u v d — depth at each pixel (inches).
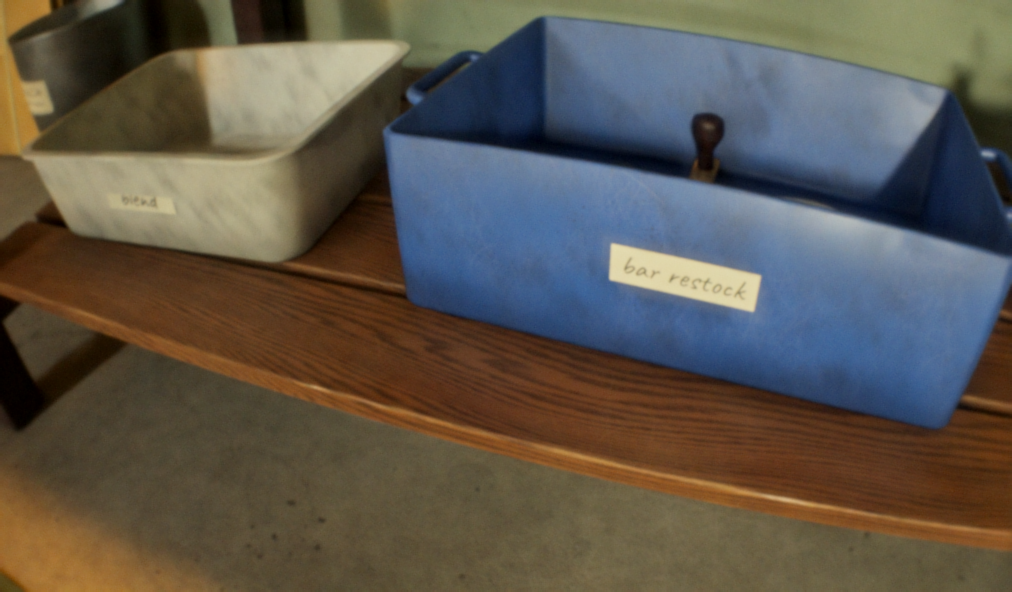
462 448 26.01
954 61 28.89
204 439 26.52
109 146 27.41
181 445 26.25
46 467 25.04
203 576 21.51
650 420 16.88
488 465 25.33
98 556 21.80
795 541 21.79
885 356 15.09
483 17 37.41
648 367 18.32
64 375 29.61
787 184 25.15
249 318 20.59
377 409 17.79
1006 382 16.77
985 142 30.57
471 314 19.79
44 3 42.94
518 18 36.77
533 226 17.14
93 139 26.41
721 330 16.70
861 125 22.53
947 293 13.44
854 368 15.68
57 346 31.34
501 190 16.87
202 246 23.10
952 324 13.79
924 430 15.81
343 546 22.68
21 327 32.73
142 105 29.06
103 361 30.36
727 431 16.44
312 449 26.12
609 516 23.32
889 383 15.46
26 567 20.99
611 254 16.68
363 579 21.65
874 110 21.97
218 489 24.55
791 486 14.98
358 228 24.20
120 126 27.89
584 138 27.73
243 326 20.30
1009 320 19.28
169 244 23.60
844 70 21.64
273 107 30.08
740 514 22.93
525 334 19.55
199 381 29.18
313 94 29.20
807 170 24.53
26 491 23.93
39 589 20.31
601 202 15.96
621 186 15.50
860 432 16.02
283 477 25.04
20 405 26.53
